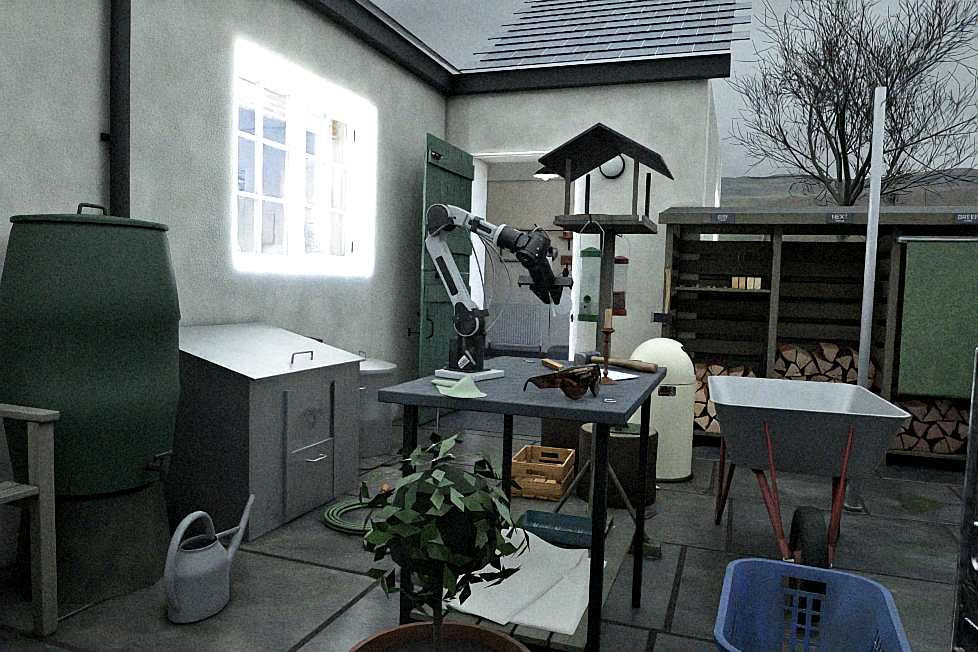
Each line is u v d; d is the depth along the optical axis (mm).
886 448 2210
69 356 1992
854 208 4341
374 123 4462
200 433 2652
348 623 2008
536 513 2210
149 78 2759
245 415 2573
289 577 2305
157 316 2153
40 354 1982
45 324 1973
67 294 1982
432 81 5113
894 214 3858
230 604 2098
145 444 2160
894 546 2745
